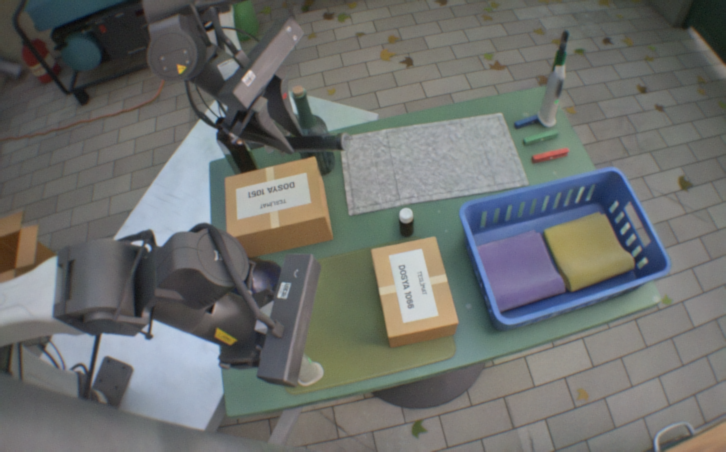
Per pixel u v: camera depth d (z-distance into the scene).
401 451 1.239
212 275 0.370
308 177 0.757
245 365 0.470
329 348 0.690
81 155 1.939
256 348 0.436
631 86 1.857
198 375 0.772
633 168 1.644
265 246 0.759
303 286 0.424
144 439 0.139
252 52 0.489
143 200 0.977
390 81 1.965
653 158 1.659
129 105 2.069
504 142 0.854
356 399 1.327
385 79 1.974
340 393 0.657
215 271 0.374
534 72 1.932
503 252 0.726
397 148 0.867
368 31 2.155
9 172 1.949
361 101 1.919
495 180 0.813
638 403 1.227
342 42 2.128
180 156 1.030
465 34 2.091
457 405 1.292
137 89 2.123
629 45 1.985
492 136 0.863
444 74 1.962
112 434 0.122
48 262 0.368
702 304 1.352
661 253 0.627
